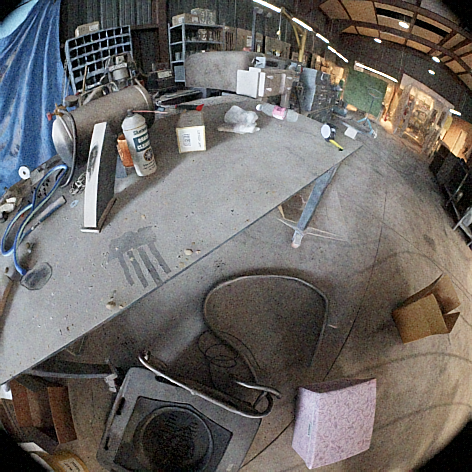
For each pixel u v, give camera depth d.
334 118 3.964
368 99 4.768
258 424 0.497
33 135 1.238
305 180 0.490
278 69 1.120
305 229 1.276
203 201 0.420
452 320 0.498
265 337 0.965
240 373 0.824
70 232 0.347
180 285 1.164
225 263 1.285
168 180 0.470
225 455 0.371
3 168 0.974
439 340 0.703
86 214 0.347
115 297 0.266
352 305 1.068
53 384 0.479
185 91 1.435
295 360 0.864
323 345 0.910
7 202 0.373
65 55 0.995
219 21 2.219
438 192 2.262
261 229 1.488
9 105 0.686
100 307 0.250
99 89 0.823
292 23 1.514
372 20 2.651
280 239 1.429
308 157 0.580
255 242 1.406
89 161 0.336
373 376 0.708
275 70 1.042
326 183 0.908
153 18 1.463
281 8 1.205
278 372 0.823
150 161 0.466
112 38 1.126
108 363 0.654
